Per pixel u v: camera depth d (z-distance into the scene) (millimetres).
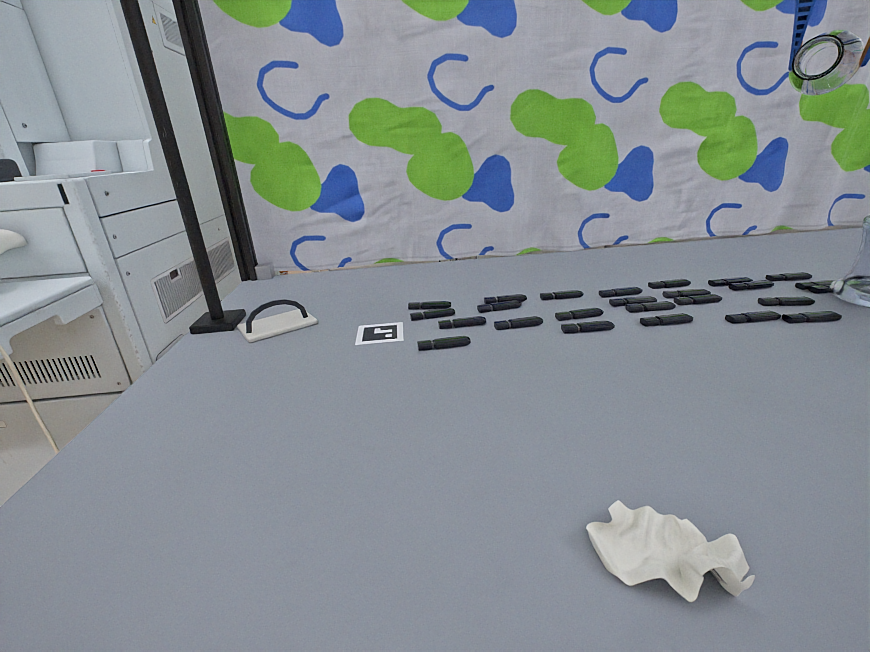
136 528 285
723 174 905
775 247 845
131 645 216
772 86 840
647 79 810
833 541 247
